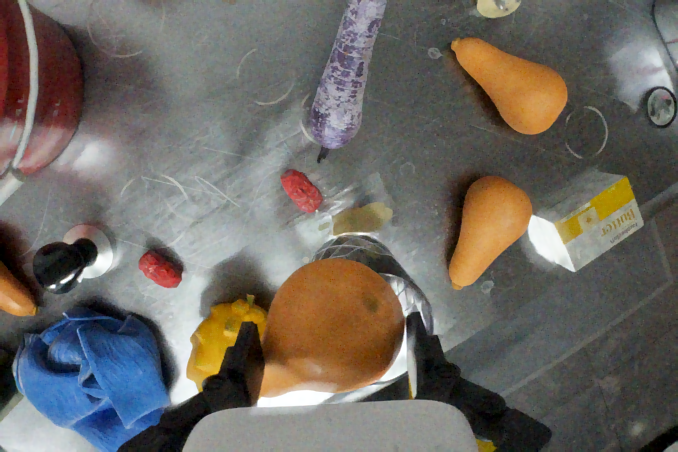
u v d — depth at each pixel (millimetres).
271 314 219
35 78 275
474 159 469
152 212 453
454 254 466
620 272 1493
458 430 145
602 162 481
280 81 440
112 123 434
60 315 465
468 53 421
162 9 418
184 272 467
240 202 459
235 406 173
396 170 465
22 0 259
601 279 1491
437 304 495
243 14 425
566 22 449
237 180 455
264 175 456
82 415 443
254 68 436
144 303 470
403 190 469
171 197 452
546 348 1521
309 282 211
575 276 1480
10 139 302
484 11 435
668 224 1479
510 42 449
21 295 432
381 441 141
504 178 475
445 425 147
